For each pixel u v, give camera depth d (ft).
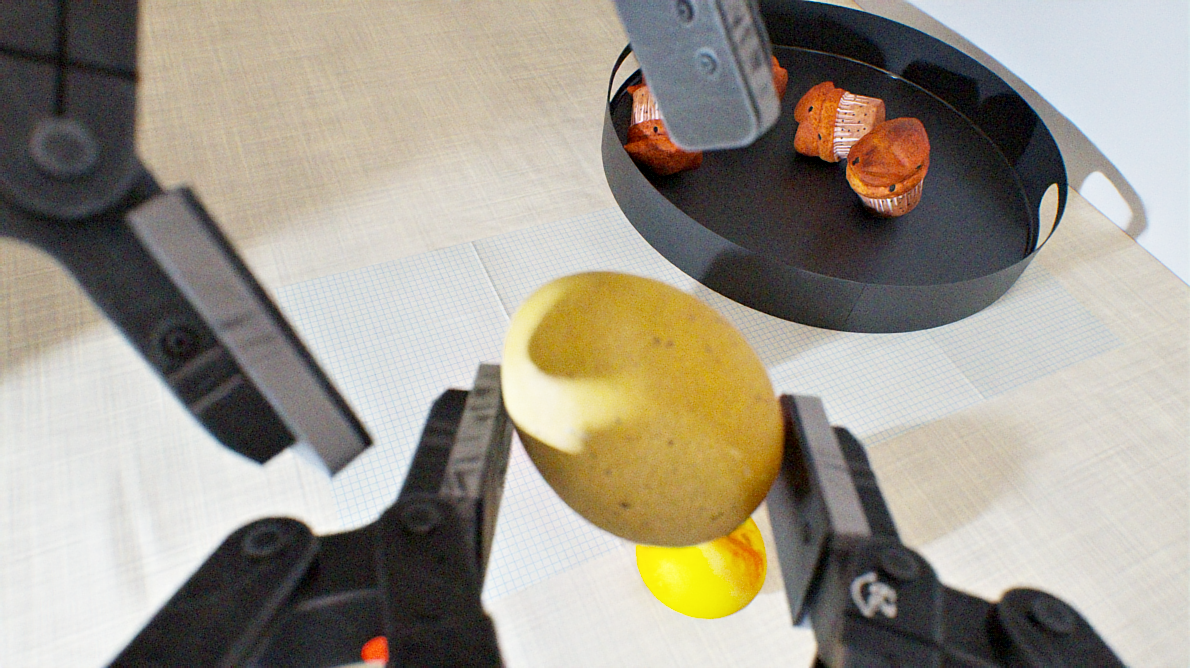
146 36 2.442
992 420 1.856
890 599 0.337
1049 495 1.742
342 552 0.349
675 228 1.981
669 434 0.380
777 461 0.431
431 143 2.271
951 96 2.644
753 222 2.198
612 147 2.149
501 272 1.985
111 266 0.263
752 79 0.421
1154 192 2.239
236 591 0.307
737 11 0.409
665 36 0.436
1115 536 1.696
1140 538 1.699
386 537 0.338
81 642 1.352
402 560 0.328
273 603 0.304
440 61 2.530
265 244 1.961
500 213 2.120
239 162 2.136
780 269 1.865
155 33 2.457
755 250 2.128
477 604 0.313
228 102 2.288
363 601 0.334
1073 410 1.901
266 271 1.907
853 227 2.229
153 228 0.258
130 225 0.264
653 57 0.452
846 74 2.730
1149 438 1.872
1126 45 2.201
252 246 1.952
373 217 2.060
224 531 1.496
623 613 1.478
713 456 0.389
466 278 1.959
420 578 0.321
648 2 0.430
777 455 0.429
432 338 1.832
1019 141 2.442
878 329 1.972
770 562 1.573
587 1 2.861
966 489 1.729
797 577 0.409
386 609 0.307
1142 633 1.565
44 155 0.233
